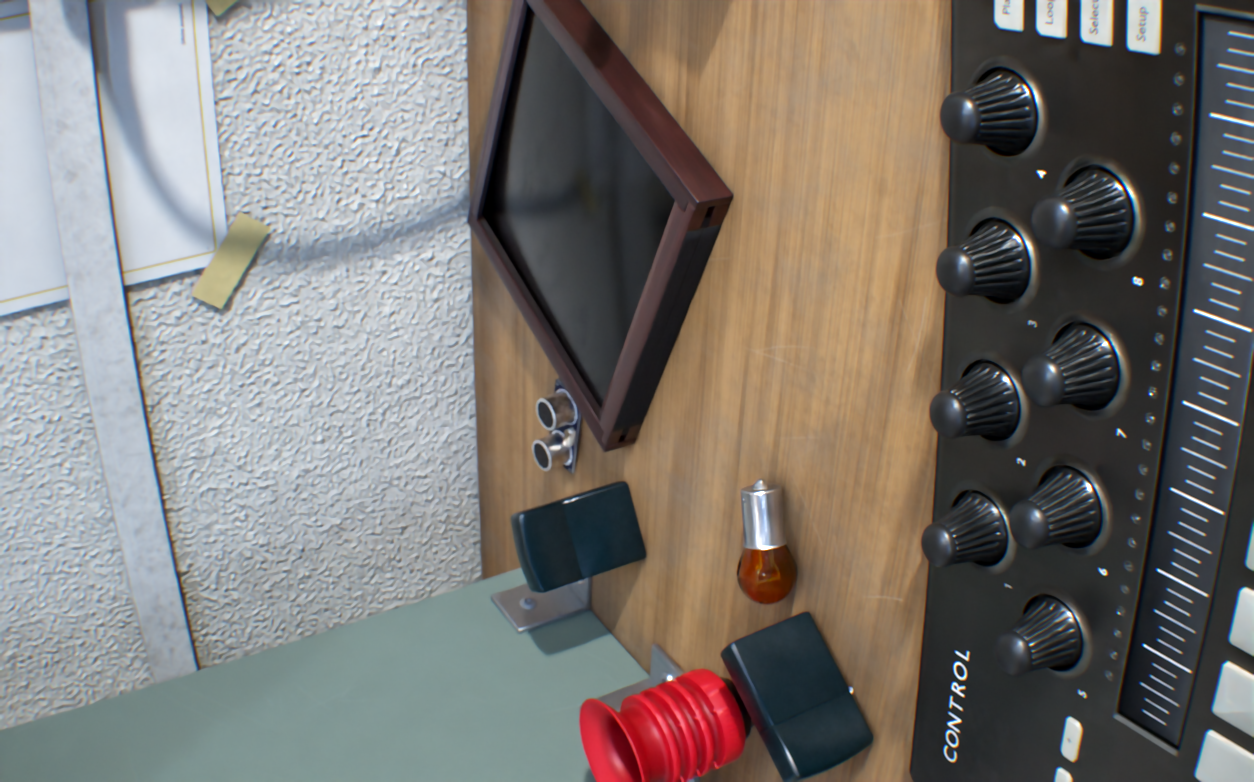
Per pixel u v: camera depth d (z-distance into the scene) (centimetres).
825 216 40.6
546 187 54.5
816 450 44.2
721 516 51.0
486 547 76.1
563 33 49.2
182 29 53.4
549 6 49.7
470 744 56.1
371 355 67.4
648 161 46.1
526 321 59.0
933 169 35.6
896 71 35.8
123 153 54.6
